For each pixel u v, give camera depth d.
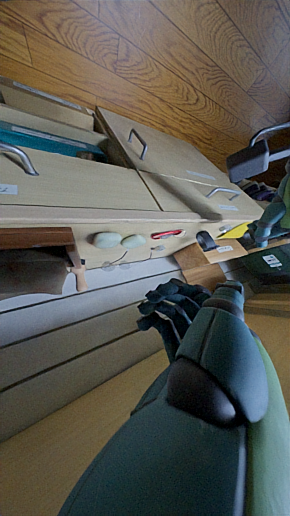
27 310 0.328
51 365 0.292
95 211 0.166
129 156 0.307
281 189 0.154
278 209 0.165
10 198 0.139
